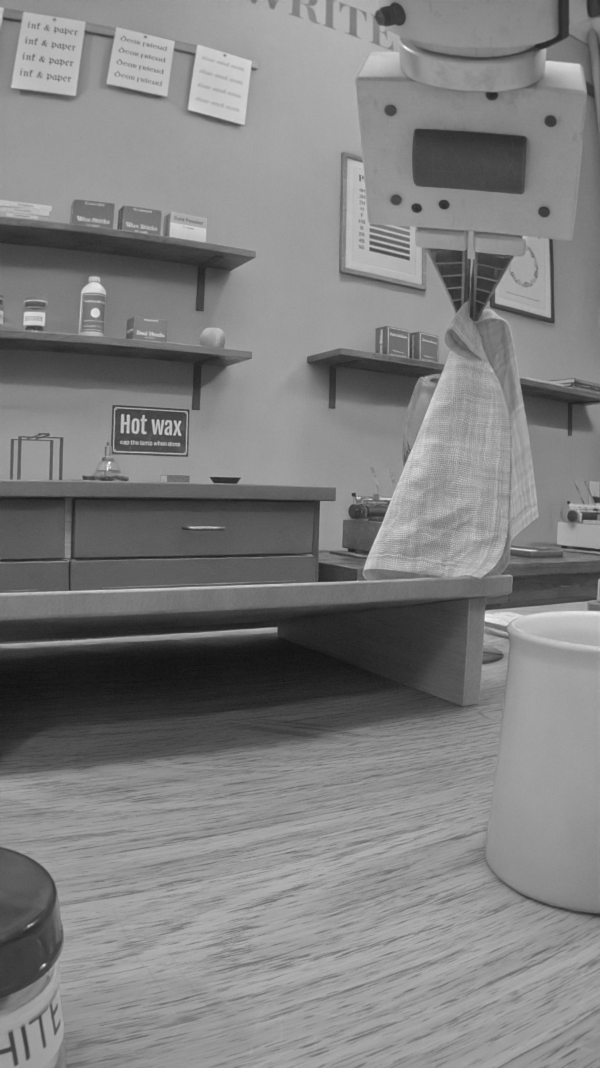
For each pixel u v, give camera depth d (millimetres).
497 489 444
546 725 223
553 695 221
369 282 2538
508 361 429
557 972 185
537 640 226
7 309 1954
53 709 428
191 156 2174
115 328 2116
